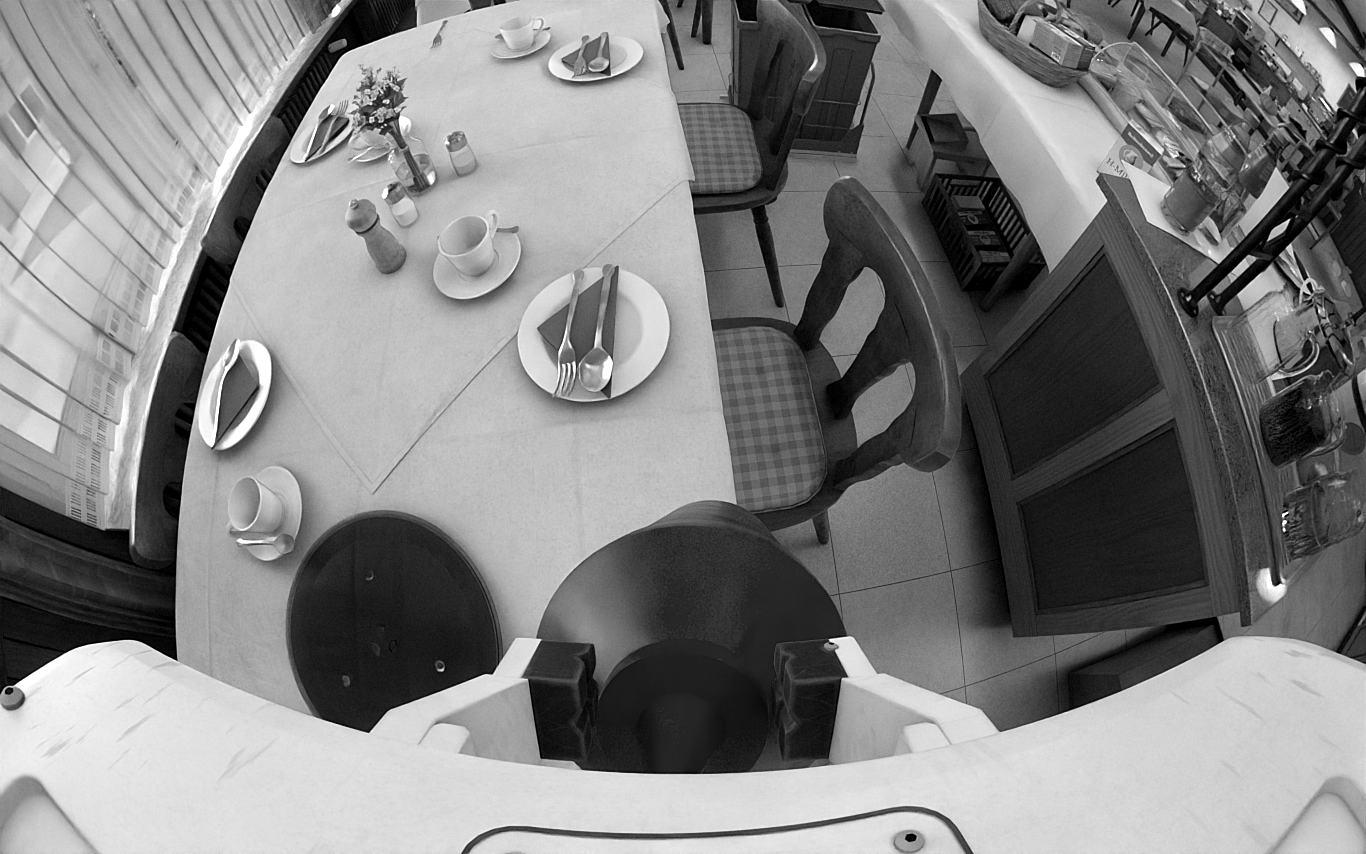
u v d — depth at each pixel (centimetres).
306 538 62.5
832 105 160.8
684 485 64.5
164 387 68.7
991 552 131.5
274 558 59.2
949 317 158.2
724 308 160.1
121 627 68.3
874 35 129.2
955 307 159.5
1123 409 74.6
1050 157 90.3
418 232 80.5
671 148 85.0
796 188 178.0
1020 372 109.9
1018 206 177.4
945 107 200.1
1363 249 154.9
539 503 64.1
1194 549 55.7
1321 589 104.2
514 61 99.0
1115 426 77.0
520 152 86.3
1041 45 90.6
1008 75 98.9
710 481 64.6
